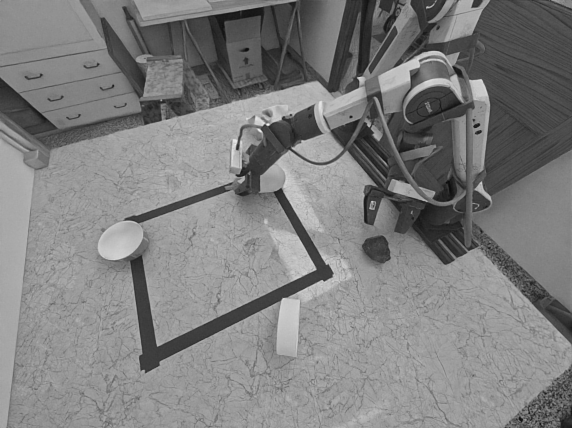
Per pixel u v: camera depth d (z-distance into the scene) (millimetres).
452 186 472
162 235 549
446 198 485
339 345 440
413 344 445
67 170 643
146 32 2032
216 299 477
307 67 2569
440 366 427
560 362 437
